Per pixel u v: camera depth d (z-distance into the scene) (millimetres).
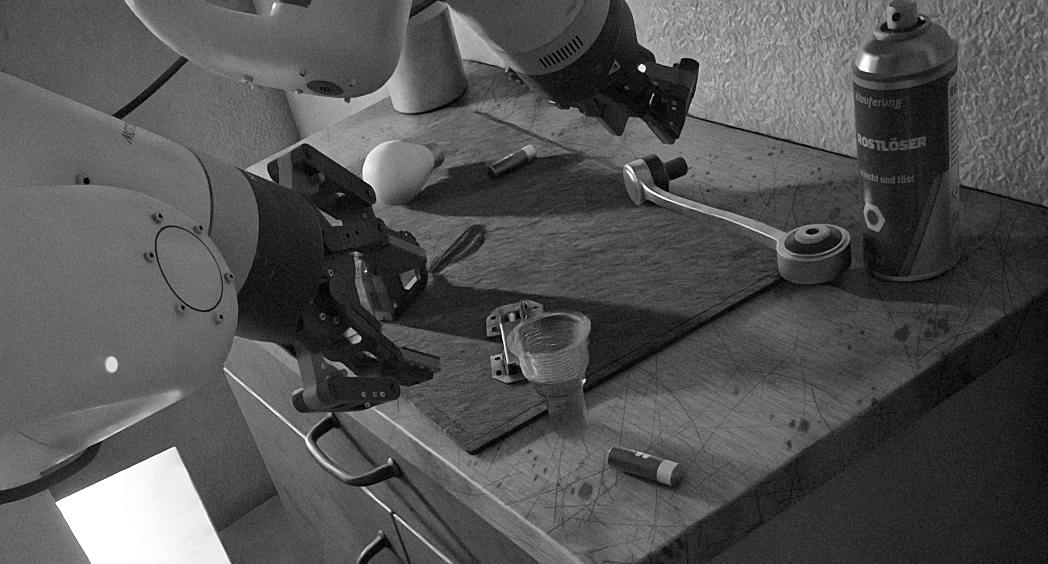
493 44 700
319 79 670
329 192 644
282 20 648
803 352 834
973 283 839
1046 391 870
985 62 870
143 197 420
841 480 794
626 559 727
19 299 359
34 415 366
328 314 608
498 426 862
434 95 1367
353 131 1402
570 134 1222
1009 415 860
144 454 2226
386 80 683
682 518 740
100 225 393
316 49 650
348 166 1314
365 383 619
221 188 524
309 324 595
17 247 364
